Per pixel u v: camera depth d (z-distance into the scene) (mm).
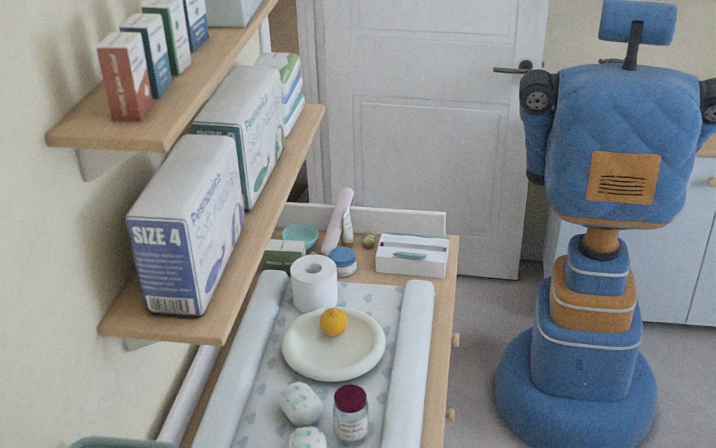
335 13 3005
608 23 2188
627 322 2559
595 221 2323
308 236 2253
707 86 2247
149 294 1305
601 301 2517
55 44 1135
